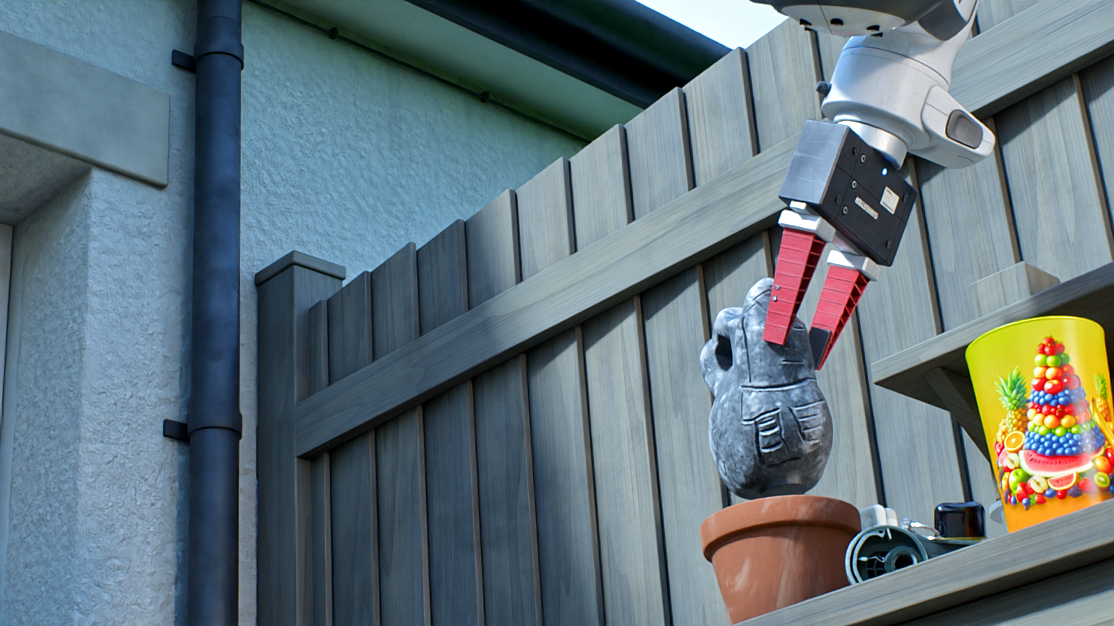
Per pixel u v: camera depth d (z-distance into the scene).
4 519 2.648
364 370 2.589
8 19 2.709
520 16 3.275
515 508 2.326
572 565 2.228
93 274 2.652
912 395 1.662
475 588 2.338
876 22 1.029
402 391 2.513
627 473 2.198
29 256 2.798
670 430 2.170
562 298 2.320
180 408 2.673
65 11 2.786
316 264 2.811
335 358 2.704
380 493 2.549
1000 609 1.069
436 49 3.260
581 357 2.310
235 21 2.906
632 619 2.136
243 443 2.727
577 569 2.218
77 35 2.786
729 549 1.275
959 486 1.846
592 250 2.301
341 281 2.839
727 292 2.157
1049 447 1.079
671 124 2.288
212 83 2.842
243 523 2.677
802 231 1.439
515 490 2.334
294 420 2.684
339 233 3.007
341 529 2.590
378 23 3.181
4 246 2.837
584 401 2.285
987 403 1.116
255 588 2.651
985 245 1.900
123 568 2.516
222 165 2.784
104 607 2.475
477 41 3.246
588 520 2.221
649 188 2.298
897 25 1.043
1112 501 1.012
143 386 2.643
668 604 2.105
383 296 2.653
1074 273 1.816
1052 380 1.092
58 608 2.473
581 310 2.289
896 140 1.468
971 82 1.933
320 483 2.638
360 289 2.684
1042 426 1.084
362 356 2.640
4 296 2.805
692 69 3.435
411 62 3.271
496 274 2.471
